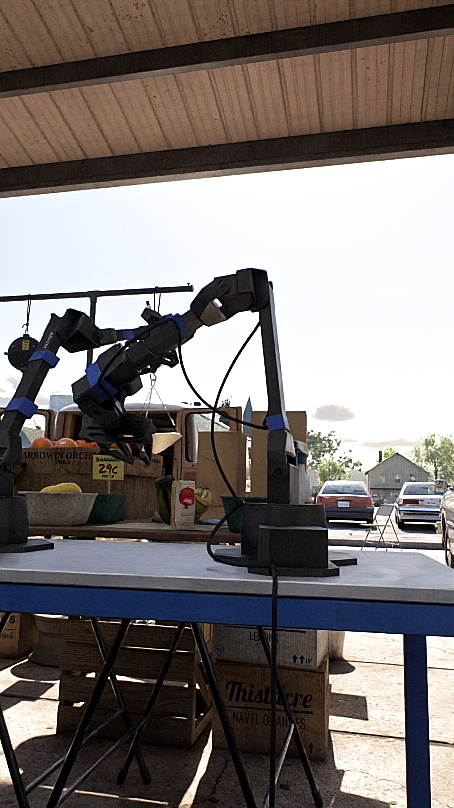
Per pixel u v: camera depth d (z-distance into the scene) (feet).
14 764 4.090
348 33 15.174
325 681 6.377
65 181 20.623
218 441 6.201
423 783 3.252
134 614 2.206
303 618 2.120
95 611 2.229
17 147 20.246
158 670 6.571
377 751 6.453
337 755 6.326
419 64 16.276
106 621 6.948
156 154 19.931
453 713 7.685
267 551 2.324
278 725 6.307
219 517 6.059
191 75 17.112
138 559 2.750
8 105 18.594
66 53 16.731
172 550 3.260
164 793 5.420
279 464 2.828
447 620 2.052
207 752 6.317
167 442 9.901
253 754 6.297
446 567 2.747
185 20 15.569
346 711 7.657
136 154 20.104
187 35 15.982
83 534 4.070
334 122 18.340
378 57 16.188
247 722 6.375
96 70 16.722
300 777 5.801
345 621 2.098
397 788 5.629
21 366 10.919
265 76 16.970
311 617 2.117
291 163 18.890
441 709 7.823
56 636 9.448
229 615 2.158
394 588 2.088
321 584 2.125
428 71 16.545
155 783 5.604
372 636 11.978
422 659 3.356
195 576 2.207
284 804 5.279
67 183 20.591
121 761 6.050
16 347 10.986
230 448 6.148
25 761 5.994
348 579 2.234
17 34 16.378
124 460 3.797
